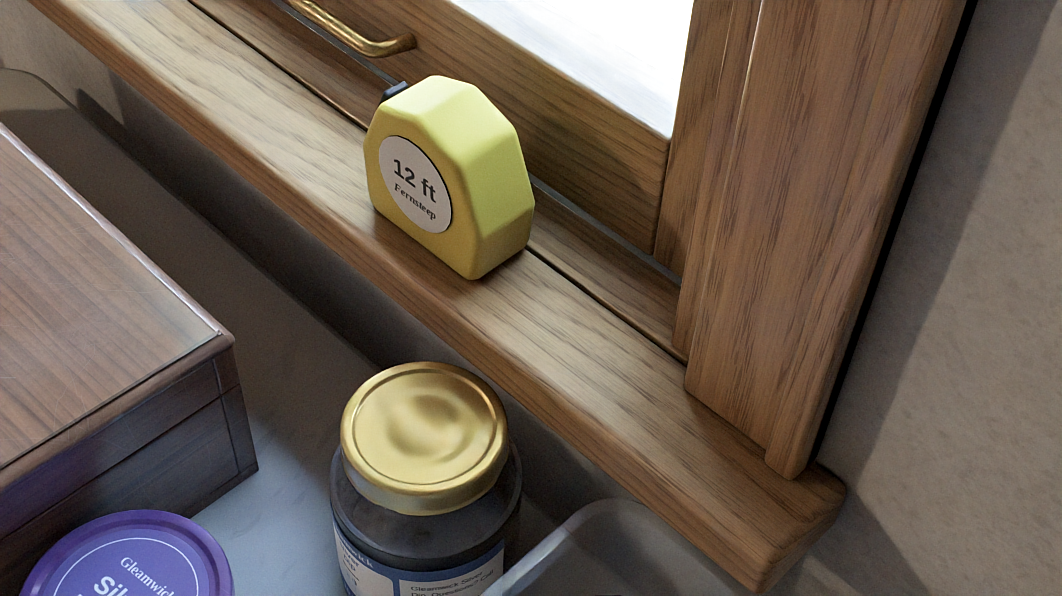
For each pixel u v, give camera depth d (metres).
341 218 0.541
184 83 0.599
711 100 0.452
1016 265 0.352
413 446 0.496
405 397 0.514
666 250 0.518
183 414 0.551
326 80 0.605
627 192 0.516
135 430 0.533
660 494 0.461
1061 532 0.394
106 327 0.542
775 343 0.426
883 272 0.391
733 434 0.470
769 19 0.353
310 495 0.612
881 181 0.348
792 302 0.409
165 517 0.533
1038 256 0.345
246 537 0.594
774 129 0.374
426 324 0.528
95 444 0.519
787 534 0.441
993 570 0.426
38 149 0.775
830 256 0.378
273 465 0.623
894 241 0.381
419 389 0.516
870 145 0.344
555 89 0.515
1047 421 0.374
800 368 0.416
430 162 0.485
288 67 0.611
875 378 0.419
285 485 0.615
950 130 0.344
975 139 0.340
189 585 0.513
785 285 0.407
